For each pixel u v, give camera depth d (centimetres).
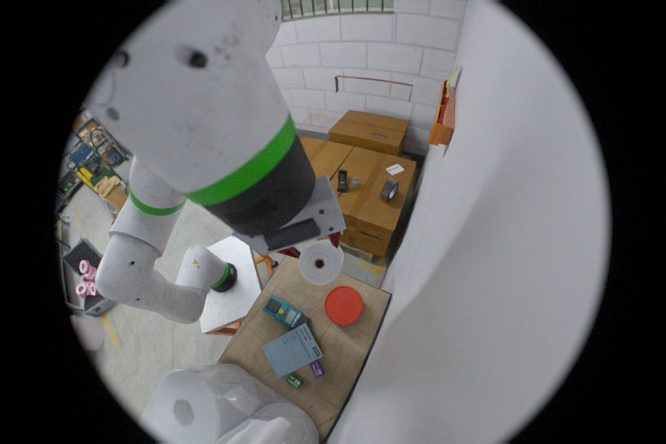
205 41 5.1
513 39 11.9
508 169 12.2
